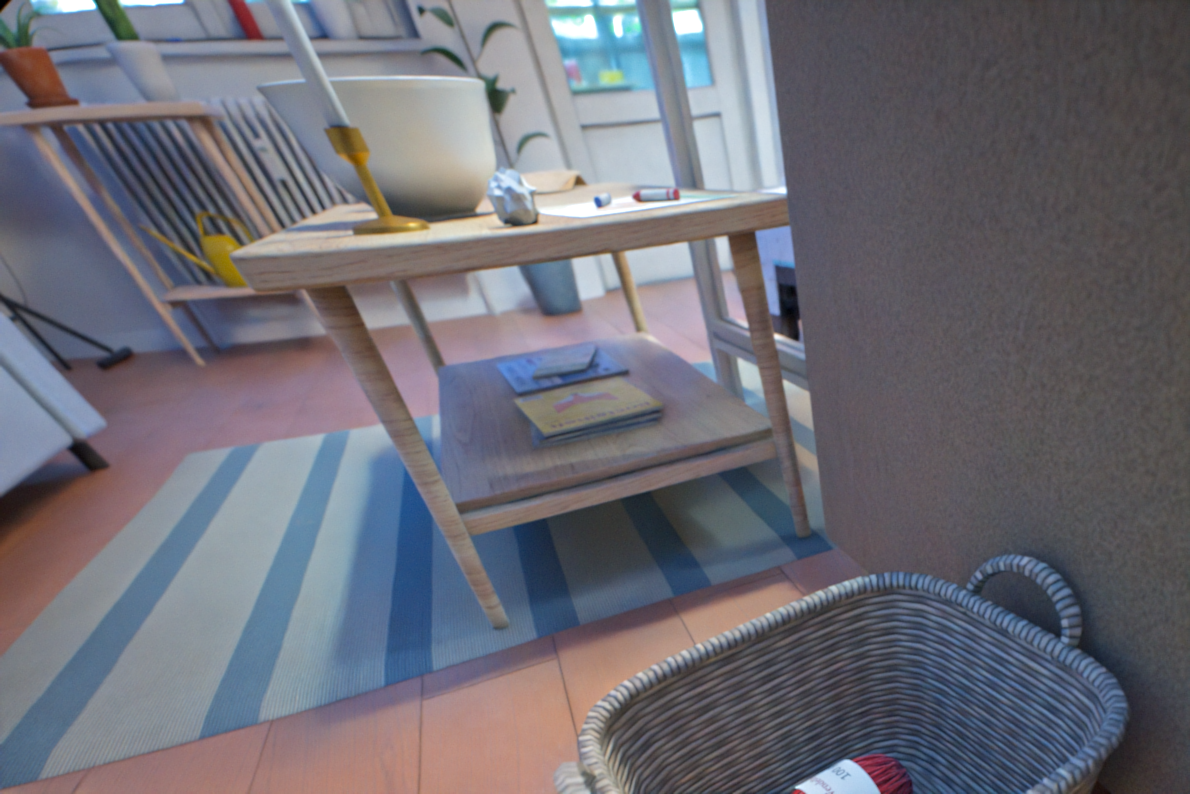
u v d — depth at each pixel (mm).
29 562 1274
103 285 2696
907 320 533
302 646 973
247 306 2865
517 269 3129
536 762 743
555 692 840
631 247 735
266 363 2572
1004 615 500
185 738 831
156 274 2581
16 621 1099
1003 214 402
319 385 2261
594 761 420
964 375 491
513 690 852
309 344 2826
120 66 2230
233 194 2624
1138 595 415
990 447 495
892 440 632
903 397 583
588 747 431
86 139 2428
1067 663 461
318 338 2922
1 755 827
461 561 883
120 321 2764
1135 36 303
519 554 1147
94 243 2629
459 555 877
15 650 1025
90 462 1661
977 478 526
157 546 1289
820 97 541
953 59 401
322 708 859
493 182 693
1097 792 635
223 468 1628
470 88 814
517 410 1188
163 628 1043
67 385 1614
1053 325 396
